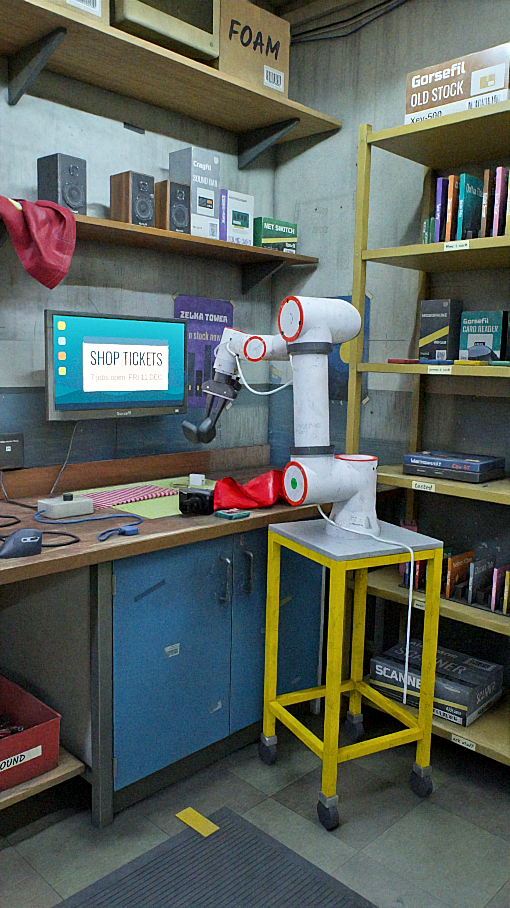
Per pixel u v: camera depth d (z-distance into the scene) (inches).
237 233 102.17
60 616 75.43
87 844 69.43
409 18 96.21
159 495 90.36
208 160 95.33
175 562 74.77
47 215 76.21
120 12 77.23
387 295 102.31
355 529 74.66
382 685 90.73
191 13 82.89
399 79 98.05
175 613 75.59
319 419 72.04
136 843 69.75
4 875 65.00
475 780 81.63
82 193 81.33
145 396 93.18
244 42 90.55
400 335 101.34
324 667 110.77
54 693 77.77
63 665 75.85
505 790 79.82
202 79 87.51
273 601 80.98
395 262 87.13
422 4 94.70
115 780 72.33
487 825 73.69
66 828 71.70
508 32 87.01
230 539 80.25
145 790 76.97
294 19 108.46
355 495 74.70
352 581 90.58
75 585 72.74
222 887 64.00
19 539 62.92
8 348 86.59
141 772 74.71
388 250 82.82
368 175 84.77
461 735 81.59
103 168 93.06
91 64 83.69
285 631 89.10
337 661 70.18
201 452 109.74
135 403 92.17
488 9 88.50
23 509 82.32
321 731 91.67
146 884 64.14
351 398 88.31
